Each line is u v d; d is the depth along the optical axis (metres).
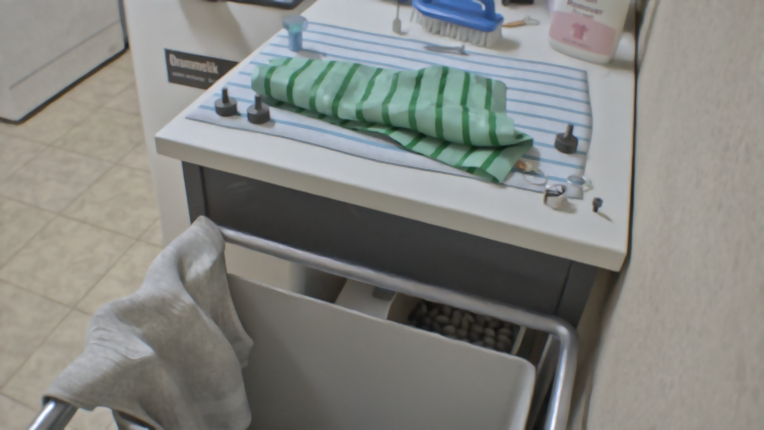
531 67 0.850
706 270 0.326
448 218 0.614
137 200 2.033
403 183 0.633
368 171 0.645
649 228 0.524
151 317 0.615
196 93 1.170
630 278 0.555
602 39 0.855
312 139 0.681
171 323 0.624
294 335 0.728
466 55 0.866
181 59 1.135
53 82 2.442
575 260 0.595
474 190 0.631
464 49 0.861
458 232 0.648
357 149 0.671
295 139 0.681
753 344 0.233
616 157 0.694
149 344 0.609
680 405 0.306
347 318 0.683
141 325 0.607
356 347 0.705
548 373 0.661
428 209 0.616
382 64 0.828
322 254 0.685
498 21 0.890
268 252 0.695
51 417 0.509
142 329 0.606
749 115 0.309
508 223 0.596
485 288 0.680
